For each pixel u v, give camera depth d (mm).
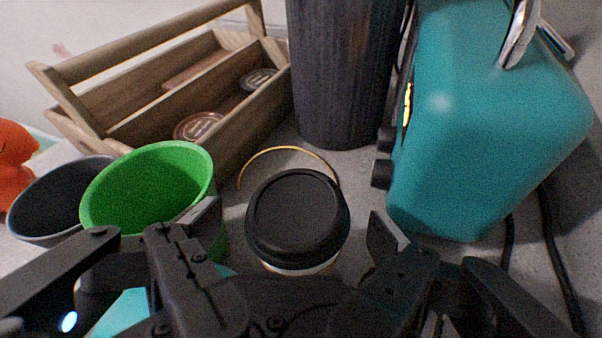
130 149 245
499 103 129
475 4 223
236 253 240
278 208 149
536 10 127
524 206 258
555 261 214
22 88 1366
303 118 318
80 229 193
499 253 227
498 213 176
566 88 127
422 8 255
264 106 323
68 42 862
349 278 219
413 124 160
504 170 147
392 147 243
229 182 302
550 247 223
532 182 150
